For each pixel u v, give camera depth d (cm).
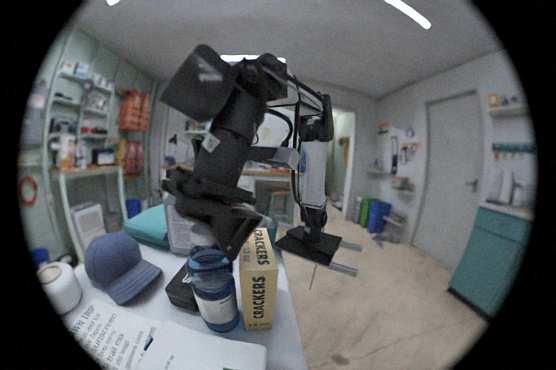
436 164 122.0
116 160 121.3
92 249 14.4
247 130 15.5
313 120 37.2
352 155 239.4
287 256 146.0
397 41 86.8
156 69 155.7
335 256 145.0
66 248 41.4
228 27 105.0
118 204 136.9
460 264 51.0
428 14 38.8
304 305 82.1
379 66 139.3
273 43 134.7
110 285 13.9
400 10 50.9
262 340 15.6
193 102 10.8
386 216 185.1
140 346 7.4
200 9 74.2
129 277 17.8
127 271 18.8
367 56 128.3
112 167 101.1
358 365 31.1
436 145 120.9
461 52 48.4
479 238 41.1
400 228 167.3
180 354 7.3
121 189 115.9
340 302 81.9
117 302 12.2
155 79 173.3
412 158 157.1
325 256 39.2
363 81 187.7
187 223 35.3
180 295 18.2
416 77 128.6
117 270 16.6
